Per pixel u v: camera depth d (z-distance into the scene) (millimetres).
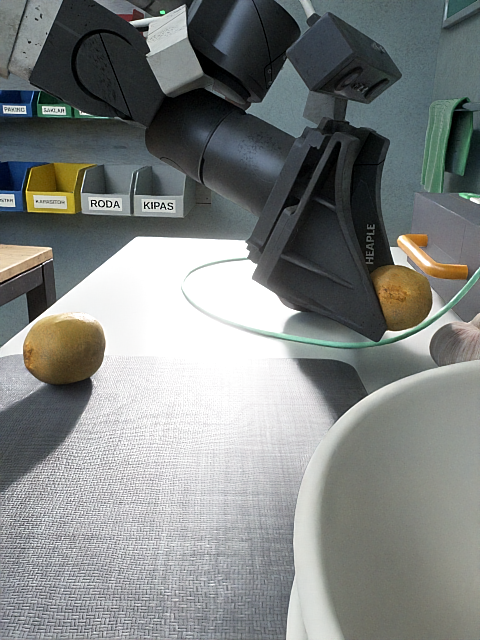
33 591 223
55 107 1739
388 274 356
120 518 264
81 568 235
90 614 213
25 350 364
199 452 317
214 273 677
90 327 381
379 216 402
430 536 123
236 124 373
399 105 1833
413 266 711
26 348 363
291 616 93
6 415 350
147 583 228
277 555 245
